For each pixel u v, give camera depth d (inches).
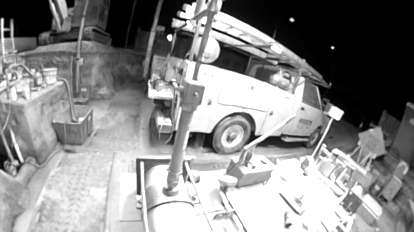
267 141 150.39
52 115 62.44
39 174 42.68
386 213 52.51
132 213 20.44
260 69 143.29
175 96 79.01
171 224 13.90
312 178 34.18
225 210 23.75
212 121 88.36
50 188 40.68
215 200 27.75
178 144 14.24
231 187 32.17
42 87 51.92
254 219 24.66
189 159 16.01
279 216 25.83
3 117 29.01
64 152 62.07
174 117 80.35
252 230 22.22
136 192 24.59
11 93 33.41
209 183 31.94
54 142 62.39
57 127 61.42
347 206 26.97
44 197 35.58
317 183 39.17
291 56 95.15
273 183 36.25
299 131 131.67
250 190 32.34
